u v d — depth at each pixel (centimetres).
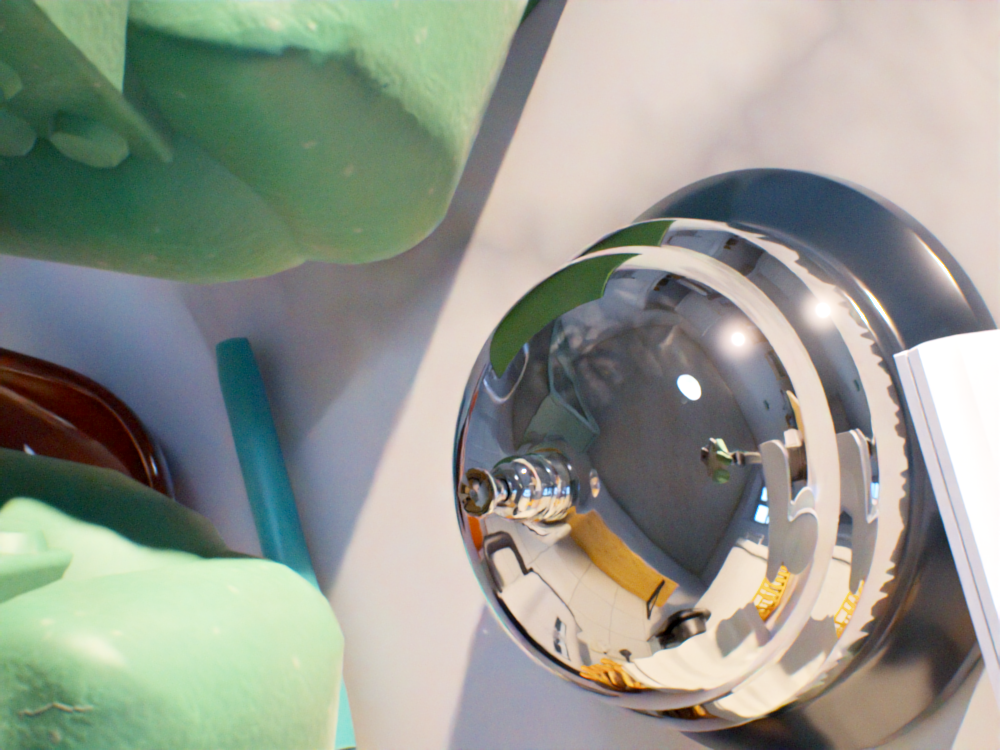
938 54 35.2
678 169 38.5
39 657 8.5
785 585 33.0
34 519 9.2
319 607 9.4
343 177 9.2
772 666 34.0
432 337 42.2
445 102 9.3
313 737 9.2
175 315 46.8
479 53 9.5
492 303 41.3
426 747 42.6
